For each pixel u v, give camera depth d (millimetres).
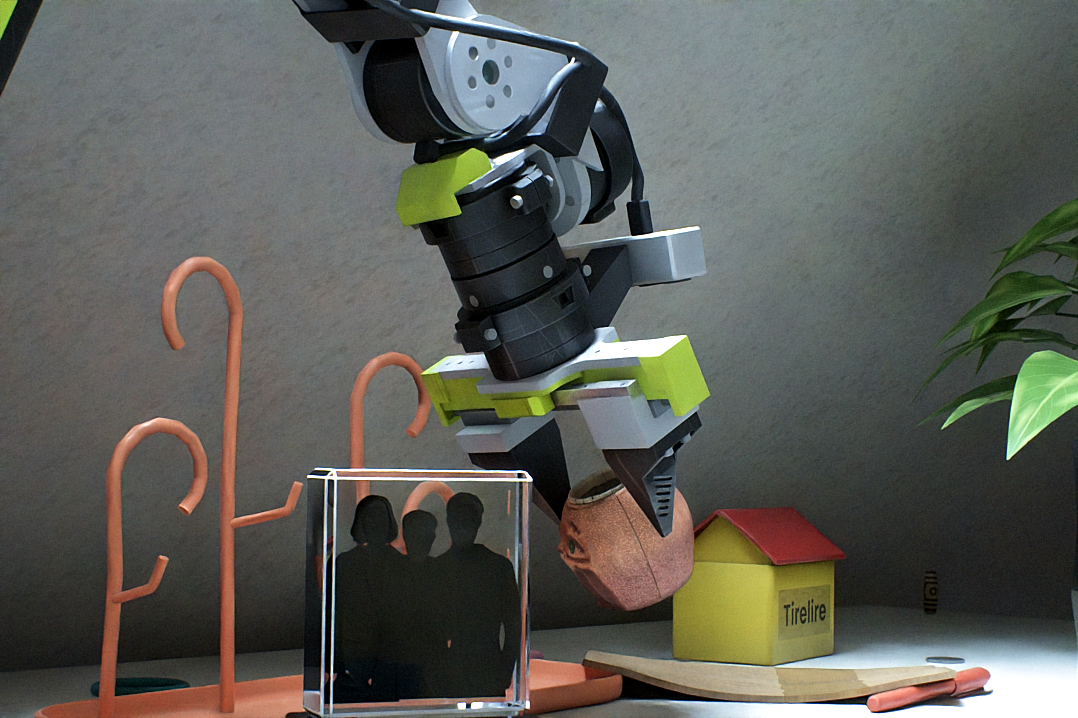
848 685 1113
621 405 942
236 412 992
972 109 1476
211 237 1109
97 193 1043
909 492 1800
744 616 1281
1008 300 1375
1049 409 1275
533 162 977
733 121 1319
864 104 1393
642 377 939
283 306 1177
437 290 1249
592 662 1092
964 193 1542
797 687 1119
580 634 1475
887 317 1589
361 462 1067
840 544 1784
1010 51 1459
